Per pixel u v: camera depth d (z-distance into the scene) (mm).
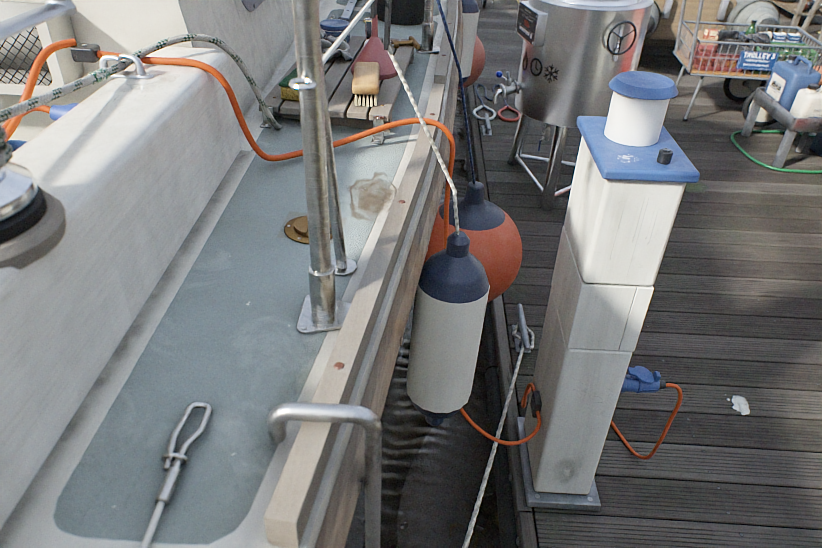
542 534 1876
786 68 4010
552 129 4454
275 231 971
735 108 4906
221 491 602
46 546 544
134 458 621
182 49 1067
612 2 2977
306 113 655
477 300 1209
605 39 3017
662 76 1410
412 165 1116
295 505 553
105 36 1073
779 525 1936
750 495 2017
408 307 920
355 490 662
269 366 739
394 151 1246
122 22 1058
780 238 3324
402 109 1425
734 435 2215
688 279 2988
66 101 1141
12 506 567
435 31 1961
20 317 561
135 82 926
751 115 4353
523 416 2249
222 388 704
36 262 579
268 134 1248
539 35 3110
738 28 4750
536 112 3319
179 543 557
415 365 1333
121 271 740
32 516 564
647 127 1390
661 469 2083
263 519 583
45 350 600
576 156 4093
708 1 5206
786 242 3292
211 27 1167
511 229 1882
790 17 7425
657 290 2907
